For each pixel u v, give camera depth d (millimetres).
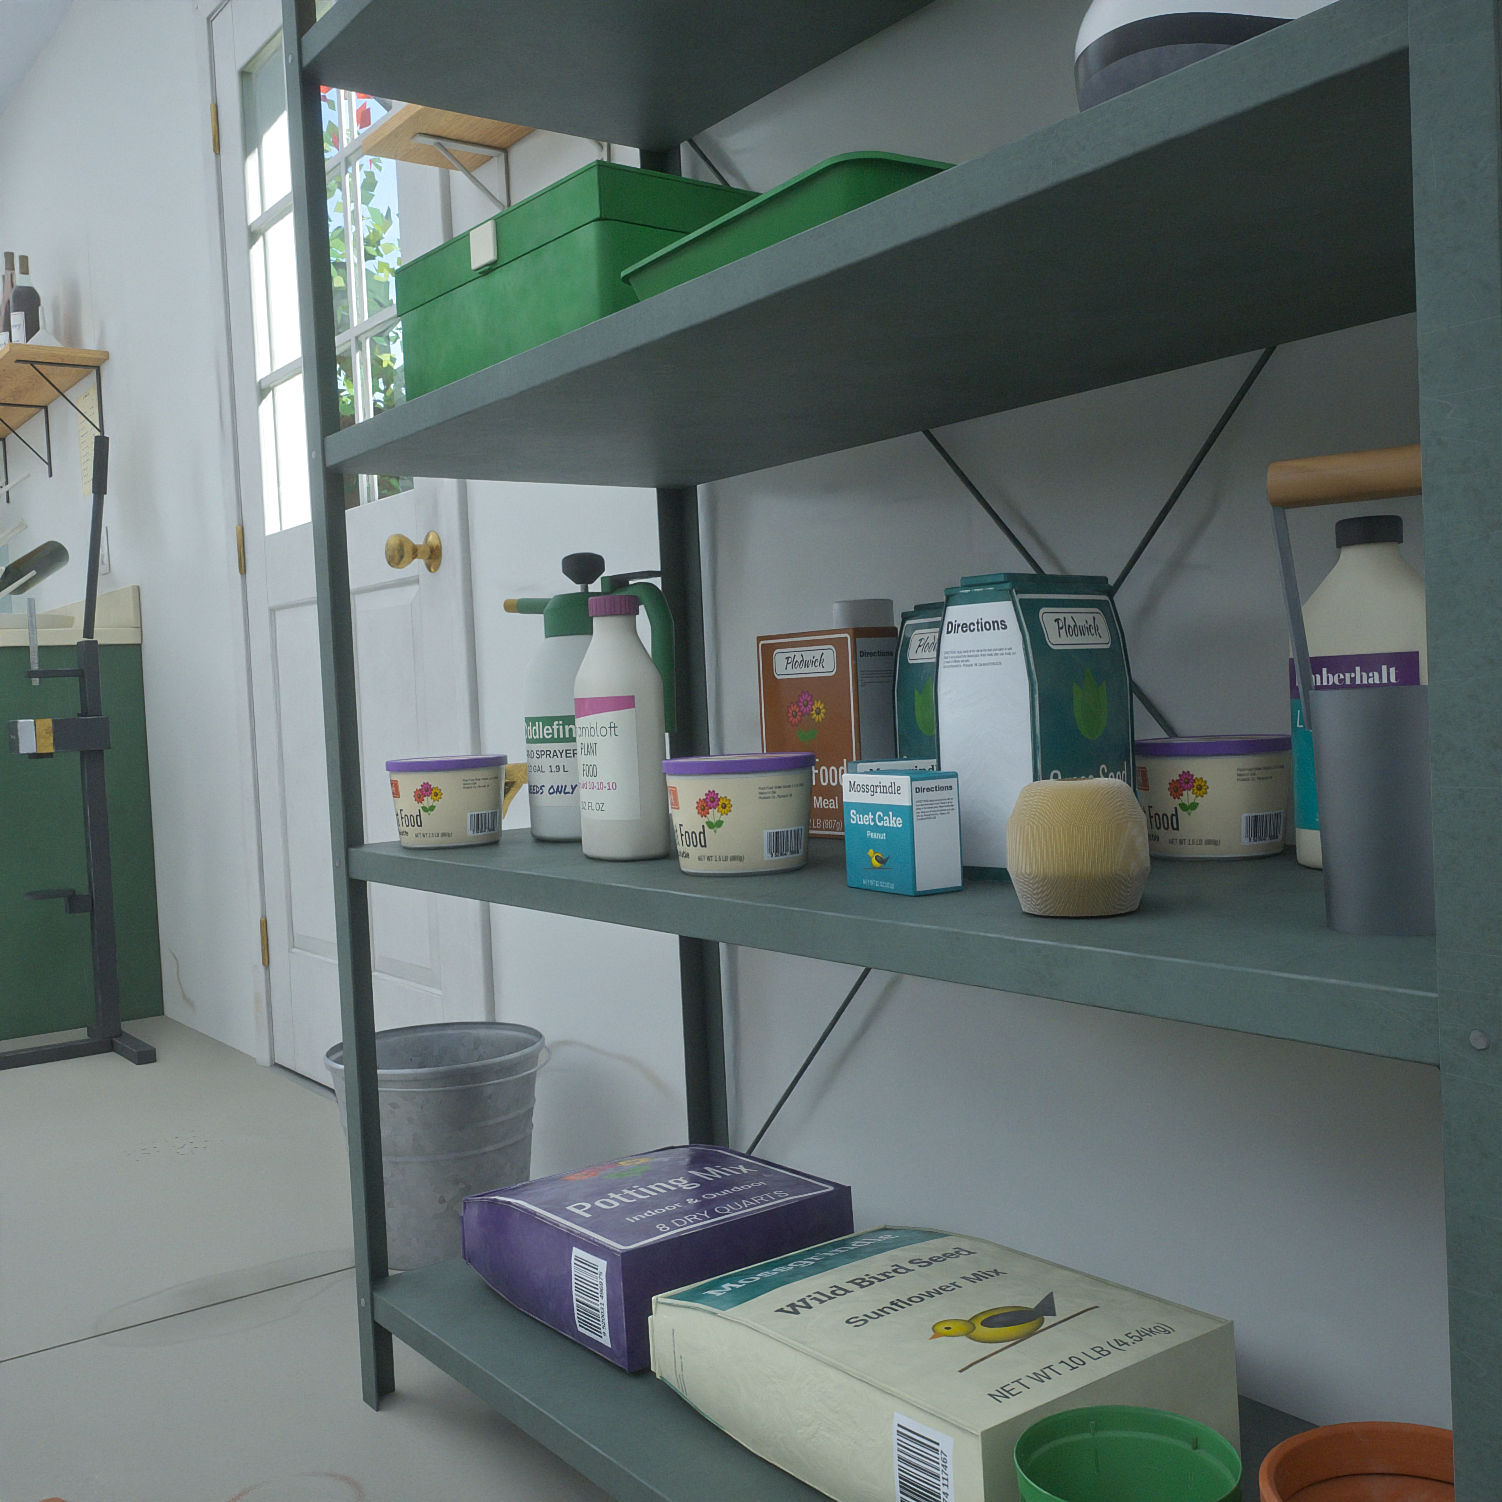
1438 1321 1124
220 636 3210
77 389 3997
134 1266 2003
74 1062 3234
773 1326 1163
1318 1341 1206
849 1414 1073
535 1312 1450
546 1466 1426
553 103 1620
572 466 1585
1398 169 759
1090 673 1050
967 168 804
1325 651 1000
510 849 1437
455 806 1467
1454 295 598
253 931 3113
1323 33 639
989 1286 1204
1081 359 1174
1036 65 1356
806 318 1003
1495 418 588
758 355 1106
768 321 1007
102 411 3816
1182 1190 1303
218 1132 2632
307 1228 2118
